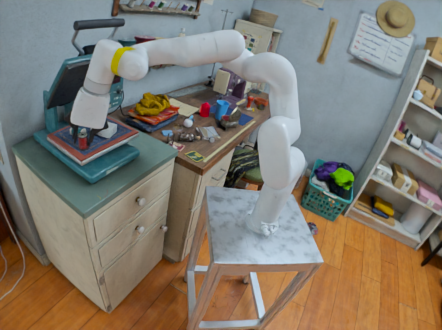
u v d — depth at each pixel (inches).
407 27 65.09
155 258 52.03
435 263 75.61
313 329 50.44
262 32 78.48
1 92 26.81
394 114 73.66
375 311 56.05
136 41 44.52
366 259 72.69
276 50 90.98
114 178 31.86
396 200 90.60
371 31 72.39
